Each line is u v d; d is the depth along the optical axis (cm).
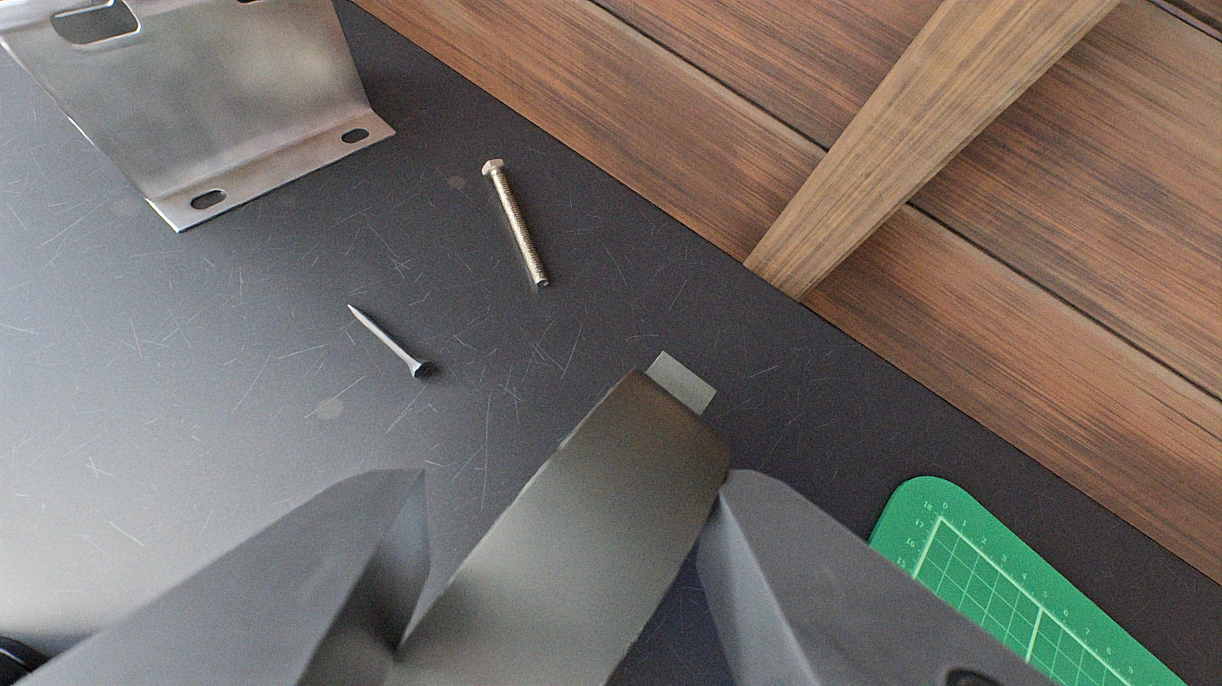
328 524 7.7
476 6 36.9
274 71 19.0
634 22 30.9
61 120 19.1
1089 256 26.2
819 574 7.2
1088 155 23.2
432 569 15.1
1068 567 20.5
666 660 15.5
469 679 7.6
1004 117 23.9
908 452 21.3
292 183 20.3
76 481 14.0
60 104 15.1
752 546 7.7
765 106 30.1
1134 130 21.7
